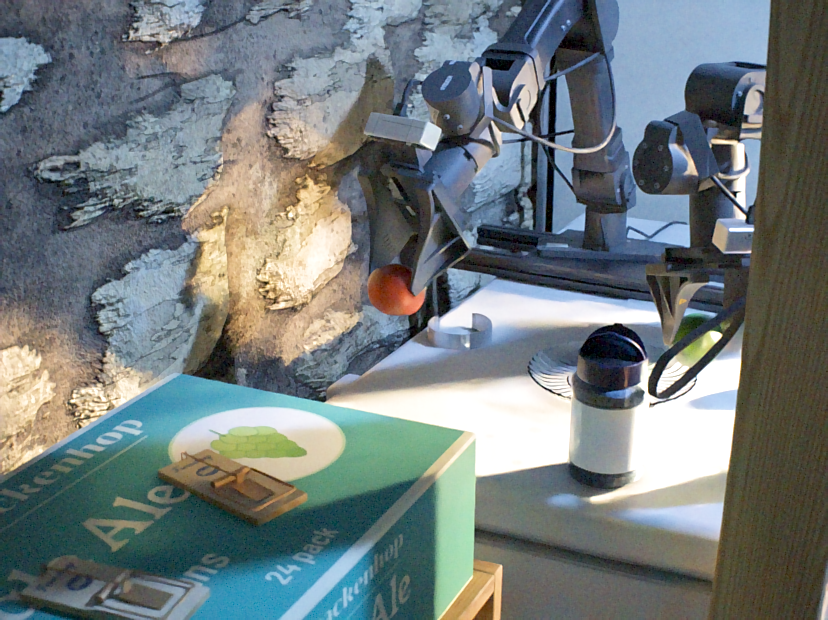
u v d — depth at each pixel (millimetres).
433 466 783
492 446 1182
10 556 669
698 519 1035
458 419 1244
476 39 1921
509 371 1369
